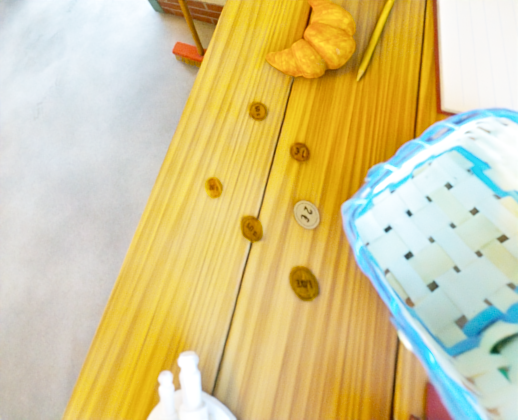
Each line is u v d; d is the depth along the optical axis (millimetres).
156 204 400
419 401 253
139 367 323
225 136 414
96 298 1106
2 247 1323
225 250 349
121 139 1394
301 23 462
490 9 373
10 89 1801
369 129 362
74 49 1792
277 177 369
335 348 283
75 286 1149
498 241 283
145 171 1282
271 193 363
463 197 304
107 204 1265
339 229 325
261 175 376
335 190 343
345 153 358
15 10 2195
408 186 315
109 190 1292
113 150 1380
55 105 1625
